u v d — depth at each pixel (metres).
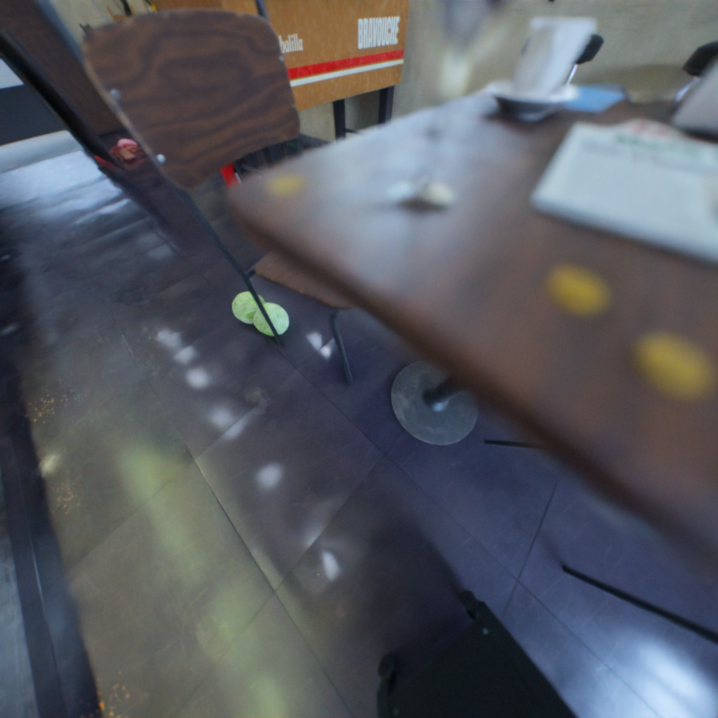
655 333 0.079
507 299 0.089
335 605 0.555
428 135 0.195
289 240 0.115
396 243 0.109
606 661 0.492
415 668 0.497
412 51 1.252
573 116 0.225
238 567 0.597
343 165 0.162
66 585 0.580
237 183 0.151
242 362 0.933
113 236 1.481
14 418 0.828
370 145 0.184
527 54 0.195
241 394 0.859
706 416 0.063
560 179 0.131
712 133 0.189
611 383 0.069
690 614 0.525
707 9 0.683
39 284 1.241
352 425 0.790
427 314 0.085
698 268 0.097
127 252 1.375
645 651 0.497
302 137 2.266
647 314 0.083
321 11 0.868
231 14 0.339
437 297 0.090
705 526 0.052
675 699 0.460
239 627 0.537
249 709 0.471
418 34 1.186
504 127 0.206
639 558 0.583
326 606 0.555
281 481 0.704
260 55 0.391
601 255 0.103
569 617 0.531
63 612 0.553
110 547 0.622
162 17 0.286
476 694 0.359
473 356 0.075
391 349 0.949
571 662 0.493
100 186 1.930
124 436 0.785
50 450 0.764
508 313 0.085
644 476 0.056
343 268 0.100
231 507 0.669
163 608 0.556
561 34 0.170
